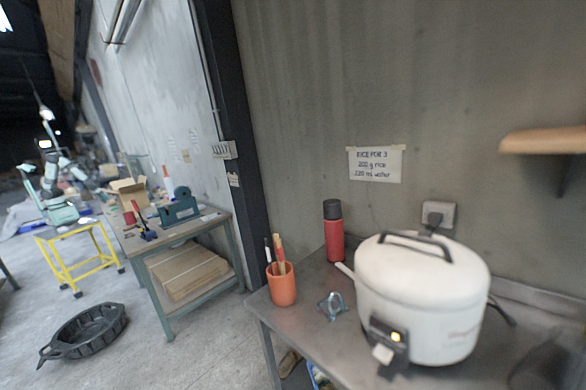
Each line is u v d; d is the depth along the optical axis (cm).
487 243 65.4
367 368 52.3
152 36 184.5
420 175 72.4
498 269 65.5
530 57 49.0
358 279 55.1
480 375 47.8
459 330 43.8
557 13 44.8
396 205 81.4
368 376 50.7
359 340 59.1
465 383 46.9
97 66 367.4
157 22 170.1
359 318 65.5
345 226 101.7
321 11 78.4
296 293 77.3
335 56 80.0
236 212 143.6
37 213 494.7
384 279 47.1
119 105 353.6
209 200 209.7
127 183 248.1
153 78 212.7
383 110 74.2
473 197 64.3
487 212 63.1
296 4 84.3
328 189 102.0
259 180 136.2
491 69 53.7
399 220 82.4
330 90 85.6
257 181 135.3
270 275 70.8
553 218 54.2
